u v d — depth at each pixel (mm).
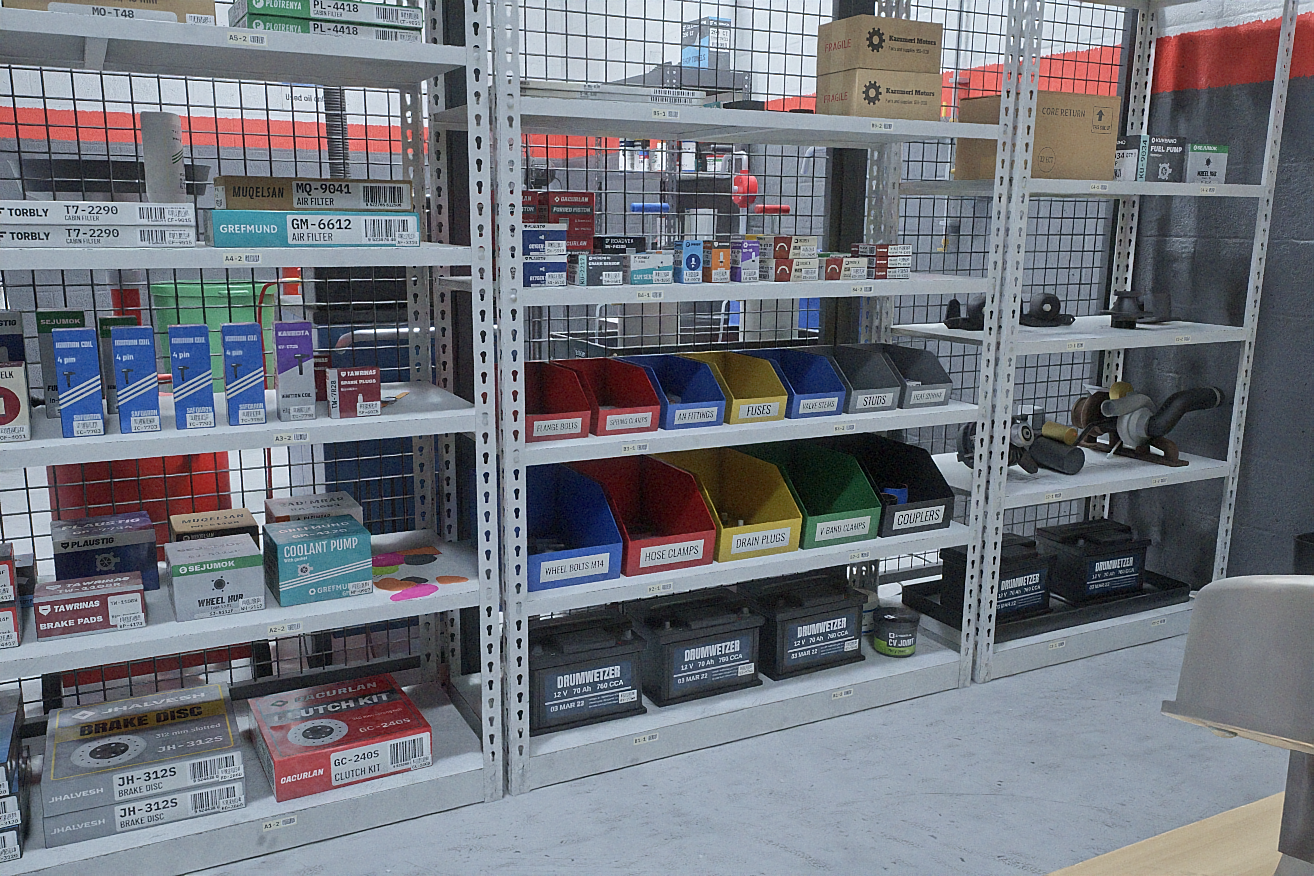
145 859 1913
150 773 1947
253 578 1972
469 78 1910
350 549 2045
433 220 2368
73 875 1864
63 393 1773
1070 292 3666
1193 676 323
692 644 2471
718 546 2401
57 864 1854
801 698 2524
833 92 2459
